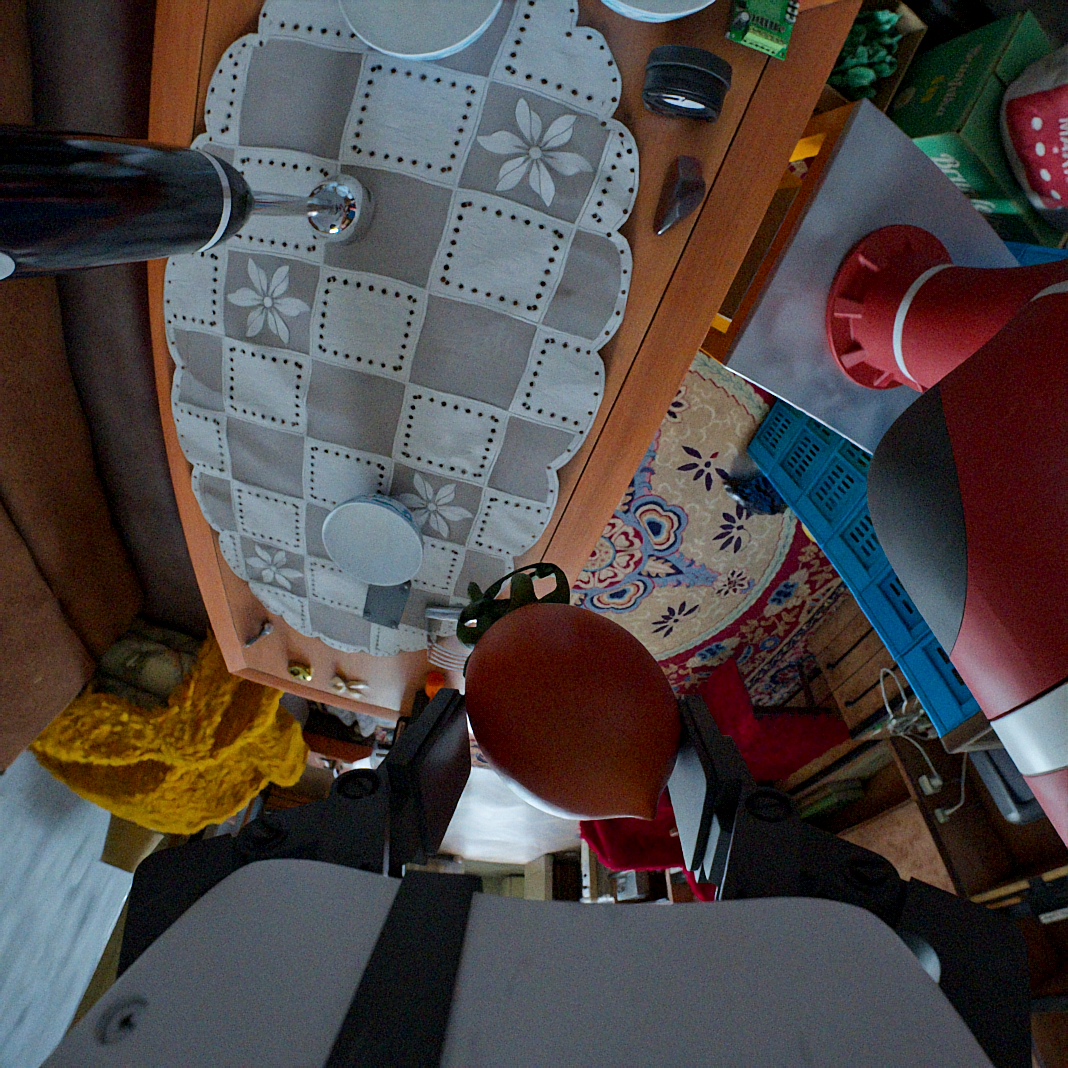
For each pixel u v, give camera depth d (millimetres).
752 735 1201
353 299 345
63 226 76
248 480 466
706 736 87
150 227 110
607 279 342
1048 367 124
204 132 240
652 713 90
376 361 384
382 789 74
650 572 1244
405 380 397
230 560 549
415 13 196
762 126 250
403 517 427
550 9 203
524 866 4484
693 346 376
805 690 1464
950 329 268
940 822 876
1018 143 266
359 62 222
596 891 2690
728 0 190
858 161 299
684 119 254
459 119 257
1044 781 103
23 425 377
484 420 424
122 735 710
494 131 266
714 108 214
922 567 176
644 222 310
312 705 1828
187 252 146
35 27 196
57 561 485
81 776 767
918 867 850
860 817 1415
